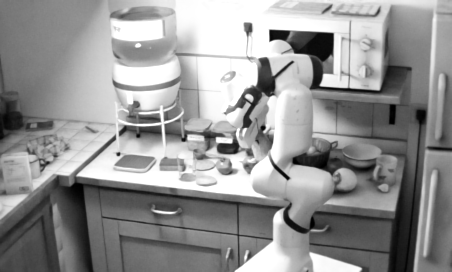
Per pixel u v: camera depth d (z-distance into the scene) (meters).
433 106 2.289
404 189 3.146
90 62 3.396
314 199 2.199
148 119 3.394
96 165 3.094
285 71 2.192
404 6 2.863
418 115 2.974
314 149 3.053
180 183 2.909
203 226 2.950
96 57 3.376
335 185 2.758
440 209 2.407
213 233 2.948
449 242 2.439
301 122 2.156
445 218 2.413
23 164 2.780
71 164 3.062
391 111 2.960
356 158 2.900
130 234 3.077
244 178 2.929
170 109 3.350
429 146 2.346
